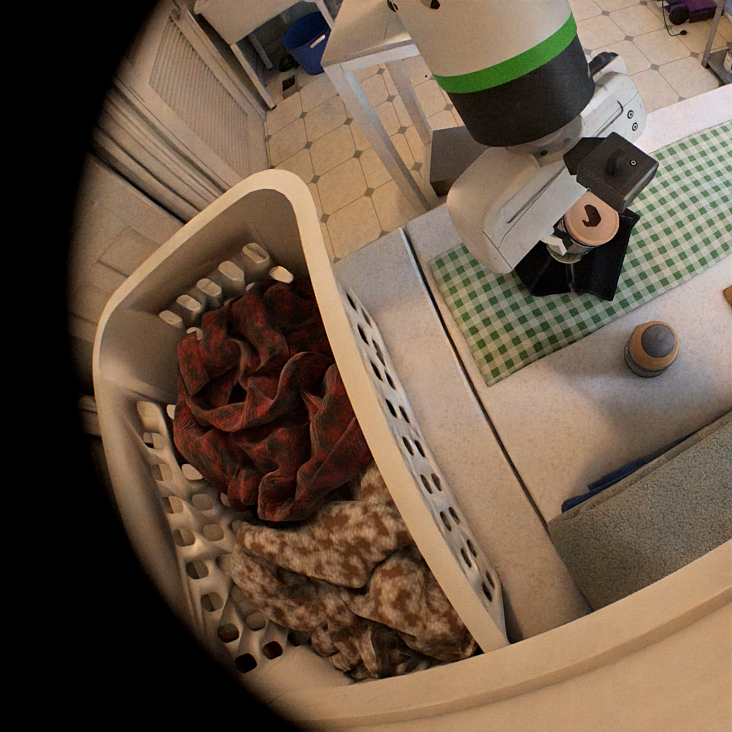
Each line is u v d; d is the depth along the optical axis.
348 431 0.460
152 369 0.432
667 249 0.675
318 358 0.485
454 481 0.580
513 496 0.577
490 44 0.241
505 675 0.160
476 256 0.374
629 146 0.329
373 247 0.675
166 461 0.393
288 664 0.370
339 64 0.810
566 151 0.344
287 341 0.504
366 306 0.648
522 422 0.606
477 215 0.324
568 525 0.452
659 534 0.441
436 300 0.653
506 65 0.255
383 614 0.380
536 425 0.605
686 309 0.653
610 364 0.630
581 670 0.152
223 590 0.362
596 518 0.446
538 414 0.609
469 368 0.625
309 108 1.947
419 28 0.234
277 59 2.081
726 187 0.707
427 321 0.643
